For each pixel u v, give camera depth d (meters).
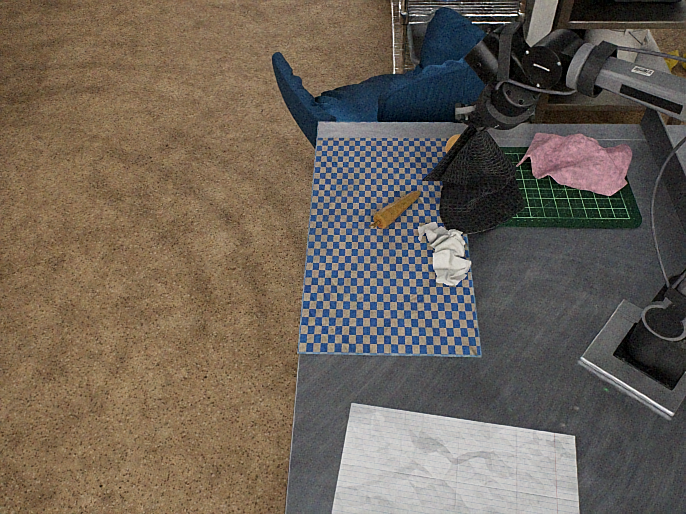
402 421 0.952
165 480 1.818
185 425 1.924
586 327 1.052
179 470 1.835
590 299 1.088
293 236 2.403
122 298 2.233
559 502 0.872
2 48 3.264
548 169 1.282
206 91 2.996
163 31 3.338
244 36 3.293
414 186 1.271
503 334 1.047
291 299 2.216
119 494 1.795
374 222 1.197
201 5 3.500
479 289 1.106
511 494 0.880
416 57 2.852
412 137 1.366
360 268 1.140
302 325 1.064
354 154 1.335
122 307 2.208
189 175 2.629
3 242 2.412
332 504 0.876
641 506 0.867
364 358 1.023
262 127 2.819
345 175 1.295
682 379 0.979
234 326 2.149
